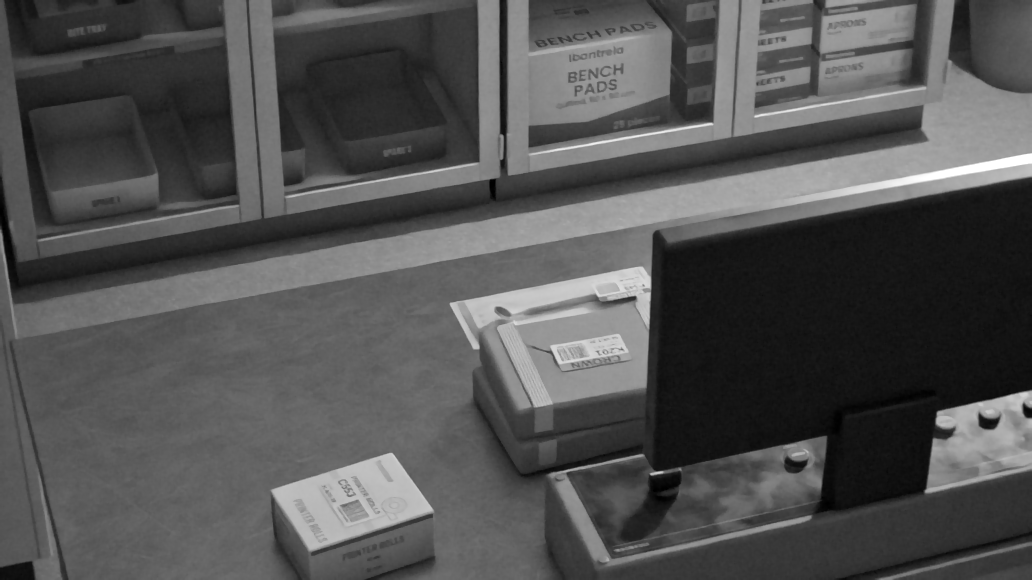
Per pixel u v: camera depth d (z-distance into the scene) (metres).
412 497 2.224
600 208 4.366
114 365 2.495
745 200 4.387
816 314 2.030
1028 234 2.055
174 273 4.198
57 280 4.181
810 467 2.218
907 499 2.180
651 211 4.357
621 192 4.411
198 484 2.333
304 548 2.174
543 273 2.633
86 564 2.234
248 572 2.225
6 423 3.259
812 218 1.971
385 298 2.594
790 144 4.524
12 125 3.891
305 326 2.552
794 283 2.001
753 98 4.342
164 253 4.219
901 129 4.589
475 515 2.293
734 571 2.158
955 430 2.263
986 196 2.014
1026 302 2.103
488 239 4.283
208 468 2.353
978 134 4.582
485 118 4.182
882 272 2.026
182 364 2.496
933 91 4.466
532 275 2.630
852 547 2.190
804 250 1.984
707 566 2.142
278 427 2.407
